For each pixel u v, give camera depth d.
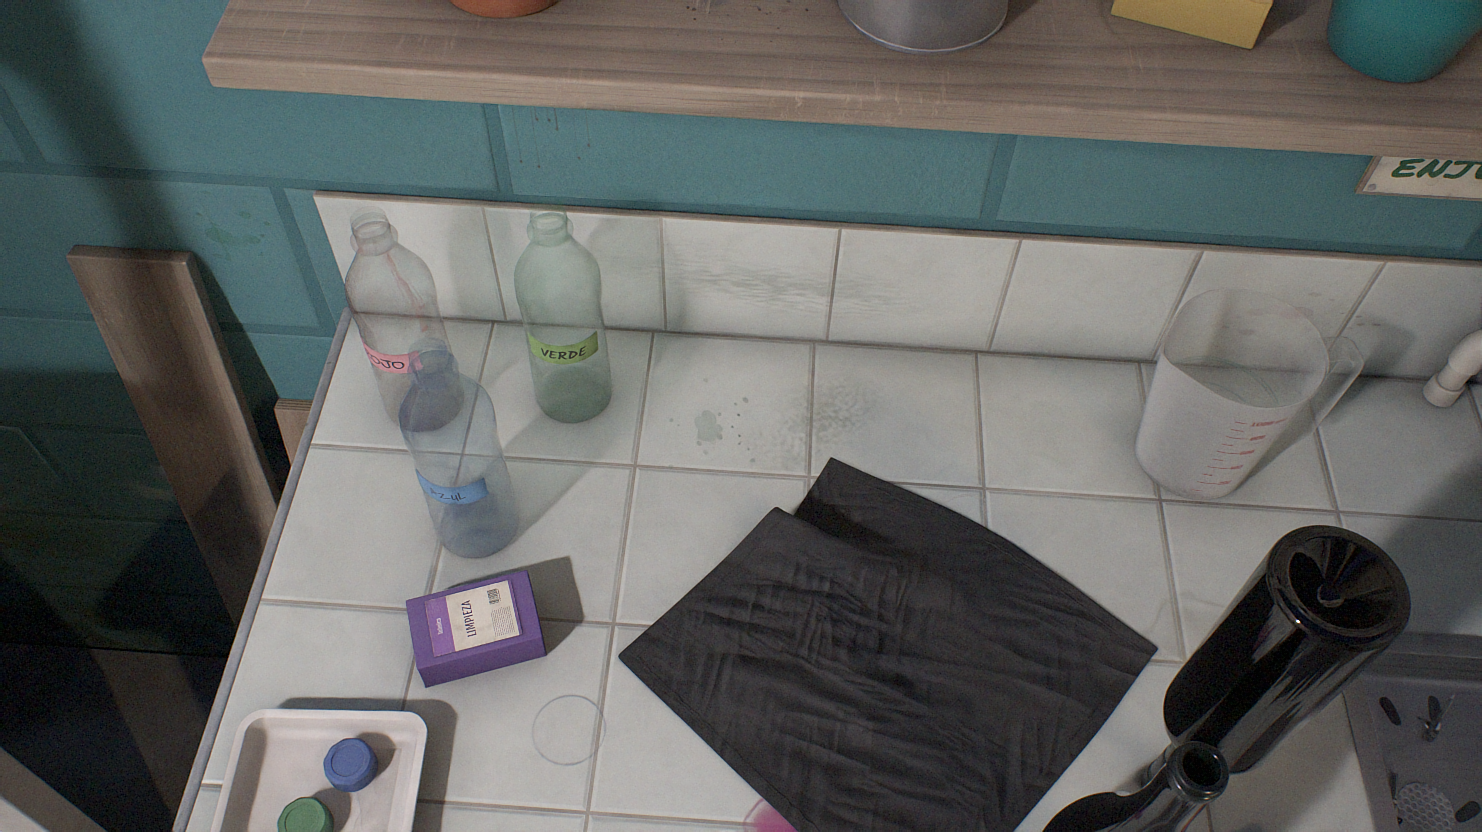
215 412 1.258
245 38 0.716
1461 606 1.011
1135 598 1.009
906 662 0.971
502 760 0.921
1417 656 0.988
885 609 0.998
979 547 1.032
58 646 1.881
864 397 1.122
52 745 1.791
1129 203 1.009
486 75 0.703
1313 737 0.943
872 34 0.722
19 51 0.957
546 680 0.959
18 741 1.793
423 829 0.891
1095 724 0.945
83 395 1.334
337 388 1.117
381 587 1.002
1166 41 0.730
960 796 0.910
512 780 0.913
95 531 1.578
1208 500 1.065
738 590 1.005
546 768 0.918
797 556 1.008
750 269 1.086
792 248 1.062
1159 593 1.012
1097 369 1.146
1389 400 1.132
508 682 0.957
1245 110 0.696
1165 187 0.993
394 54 0.710
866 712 0.946
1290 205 1.000
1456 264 1.027
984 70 0.712
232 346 1.246
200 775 0.911
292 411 1.297
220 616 1.762
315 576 1.007
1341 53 0.716
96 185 1.072
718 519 1.045
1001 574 1.018
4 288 1.195
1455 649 0.986
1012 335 1.135
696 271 1.093
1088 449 1.094
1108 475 1.078
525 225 1.060
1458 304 1.064
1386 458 1.094
